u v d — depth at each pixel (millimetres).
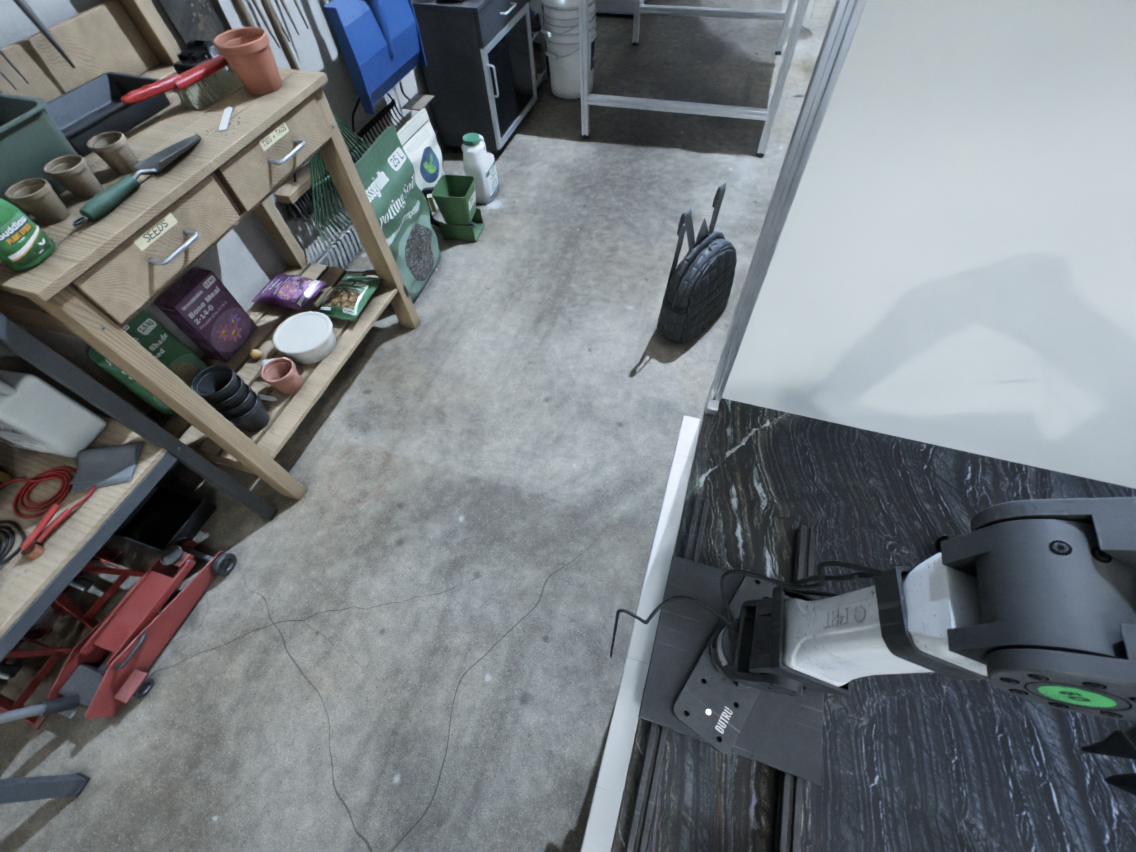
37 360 920
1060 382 603
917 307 581
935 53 398
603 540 1480
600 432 1693
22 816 1180
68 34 1173
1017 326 562
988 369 620
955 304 564
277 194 1797
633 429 1693
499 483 1603
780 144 2649
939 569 304
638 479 1587
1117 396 595
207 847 1129
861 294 590
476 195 2440
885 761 546
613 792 544
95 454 1159
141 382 1099
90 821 1167
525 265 2202
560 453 1654
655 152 2668
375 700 1274
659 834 520
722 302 1908
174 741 1247
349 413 1791
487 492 1587
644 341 1915
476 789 1161
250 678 1318
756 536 692
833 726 565
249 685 1309
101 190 1009
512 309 2050
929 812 520
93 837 1151
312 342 1594
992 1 366
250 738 1242
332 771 1195
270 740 1237
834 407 760
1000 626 251
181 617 1384
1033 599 243
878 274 563
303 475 1656
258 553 1511
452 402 1796
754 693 555
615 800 540
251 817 1154
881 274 562
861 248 544
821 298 611
